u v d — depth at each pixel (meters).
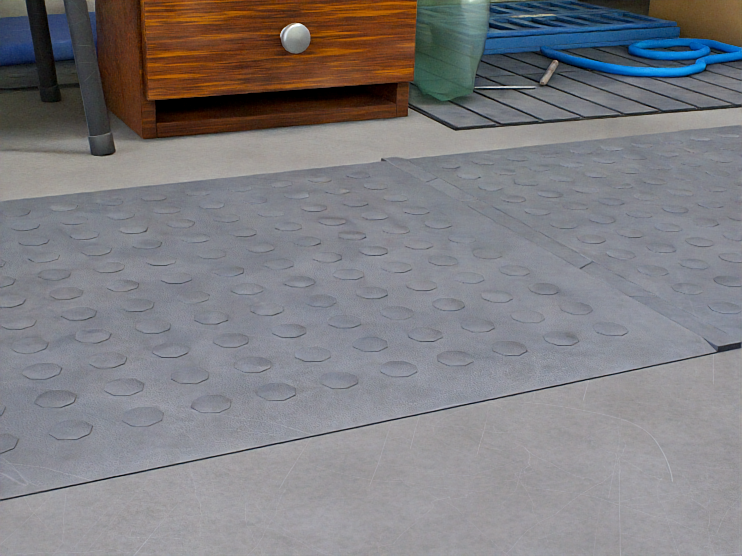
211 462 0.612
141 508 0.569
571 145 1.241
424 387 0.690
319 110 1.318
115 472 0.596
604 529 0.561
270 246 0.915
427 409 0.671
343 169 1.130
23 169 1.121
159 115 1.276
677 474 0.612
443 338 0.757
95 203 1.009
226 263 0.878
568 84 1.547
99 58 1.372
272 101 1.355
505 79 1.568
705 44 1.849
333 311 0.795
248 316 0.783
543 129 1.326
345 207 1.016
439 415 0.667
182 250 0.902
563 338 0.761
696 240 0.954
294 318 0.782
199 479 0.595
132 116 1.266
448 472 0.608
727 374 0.728
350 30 1.281
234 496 0.581
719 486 0.601
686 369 0.734
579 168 1.155
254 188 1.063
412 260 0.894
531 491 0.592
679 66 1.693
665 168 1.161
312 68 1.277
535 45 1.774
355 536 0.551
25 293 0.812
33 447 0.611
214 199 1.028
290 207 1.012
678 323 0.791
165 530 0.551
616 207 1.036
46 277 0.840
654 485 0.601
